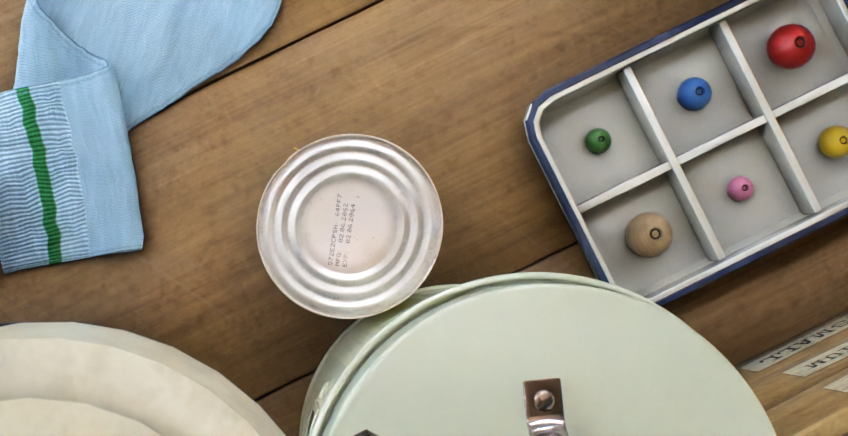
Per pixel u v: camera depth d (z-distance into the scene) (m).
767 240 0.544
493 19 0.569
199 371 0.250
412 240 0.465
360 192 0.466
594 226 0.561
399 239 0.464
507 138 0.567
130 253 0.563
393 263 0.464
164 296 0.562
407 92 0.567
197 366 0.253
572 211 0.542
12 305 0.562
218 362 0.561
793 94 0.564
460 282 0.563
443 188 0.565
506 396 0.362
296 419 0.560
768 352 0.555
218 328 0.562
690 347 0.364
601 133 0.551
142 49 0.563
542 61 0.568
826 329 0.545
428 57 0.568
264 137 0.566
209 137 0.566
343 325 0.562
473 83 0.568
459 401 0.362
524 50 0.568
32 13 0.554
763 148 0.563
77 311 0.562
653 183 0.562
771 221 0.561
